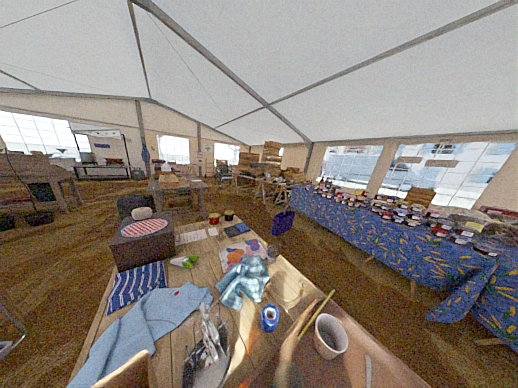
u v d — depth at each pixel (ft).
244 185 14.680
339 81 5.791
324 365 0.965
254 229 6.213
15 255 3.720
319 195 6.319
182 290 1.378
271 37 4.749
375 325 2.810
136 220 1.893
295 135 13.085
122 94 12.339
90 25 5.591
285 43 4.820
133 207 5.611
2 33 5.492
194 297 1.331
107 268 3.573
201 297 1.341
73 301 2.761
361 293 3.502
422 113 6.199
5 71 7.778
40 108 10.407
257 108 9.769
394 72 4.781
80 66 7.925
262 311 1.176
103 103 12.171
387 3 3.250
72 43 6.326
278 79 6.619
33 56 6.842
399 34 3.776
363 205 5.017
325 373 0.928
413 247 3.322
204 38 5.544
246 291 1.418
